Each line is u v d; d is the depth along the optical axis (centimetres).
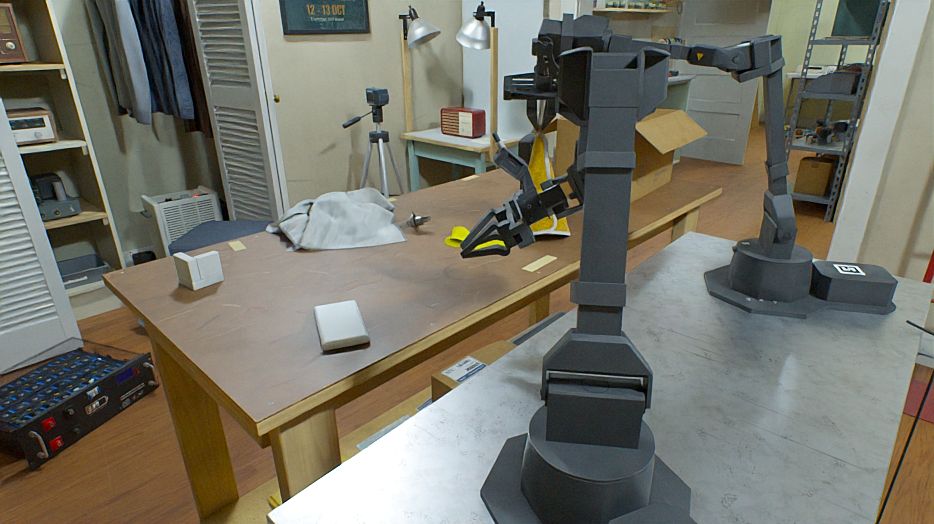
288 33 265.8
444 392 153.1
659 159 155.8
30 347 229.3
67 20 268.6
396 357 80.8
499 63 327.8
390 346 81.6
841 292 95.0
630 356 50.4
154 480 172.4
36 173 275.5
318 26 277.0
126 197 307.1
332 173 306.4
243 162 256.3
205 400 121.5
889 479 169.9
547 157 112.9
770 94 88.1
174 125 315.0
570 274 126.5
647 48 47.0
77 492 168.3
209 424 123.7
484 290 98.8
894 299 98.6
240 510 131.3
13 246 217.2
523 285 100.6
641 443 53.4
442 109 318.4
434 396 157.6
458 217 137.4
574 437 53.2
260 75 227.3
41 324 230.0
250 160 250.6
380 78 312.7
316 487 59.4
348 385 75.4
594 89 48.0
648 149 147.6
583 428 52.6
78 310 267.8
